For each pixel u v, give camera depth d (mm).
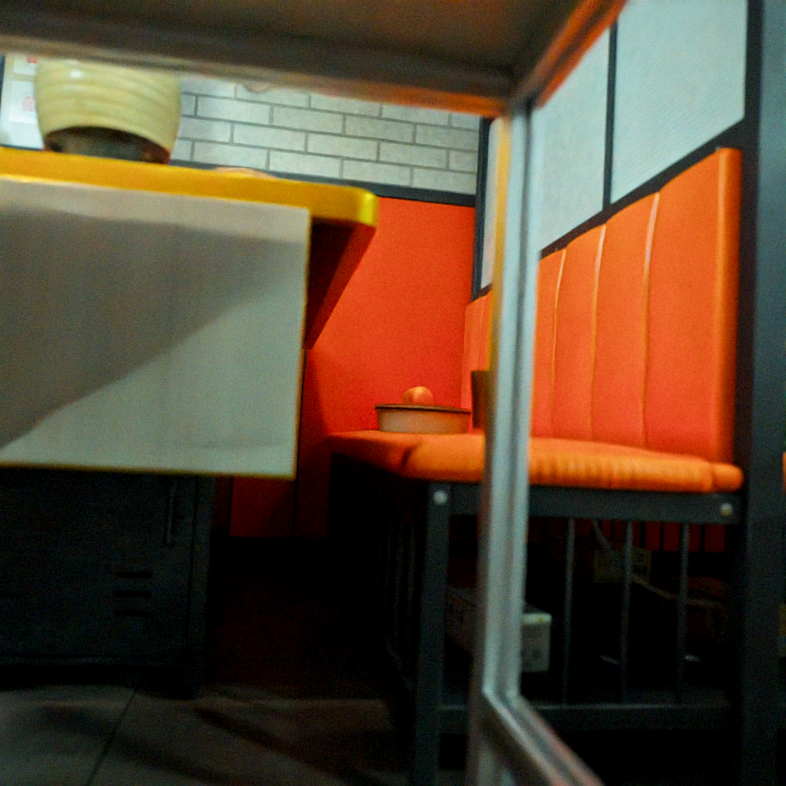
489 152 2293
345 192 842
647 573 1832
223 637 1495
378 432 1678
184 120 2243
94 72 892
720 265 976
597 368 1297
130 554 1146
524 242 685
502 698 661
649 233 1172
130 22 634
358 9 607
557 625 1353
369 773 934
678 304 1048
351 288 2308
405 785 907
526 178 691
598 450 925
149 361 748
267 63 651
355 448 1350
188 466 750
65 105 895
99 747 962
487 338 1975
